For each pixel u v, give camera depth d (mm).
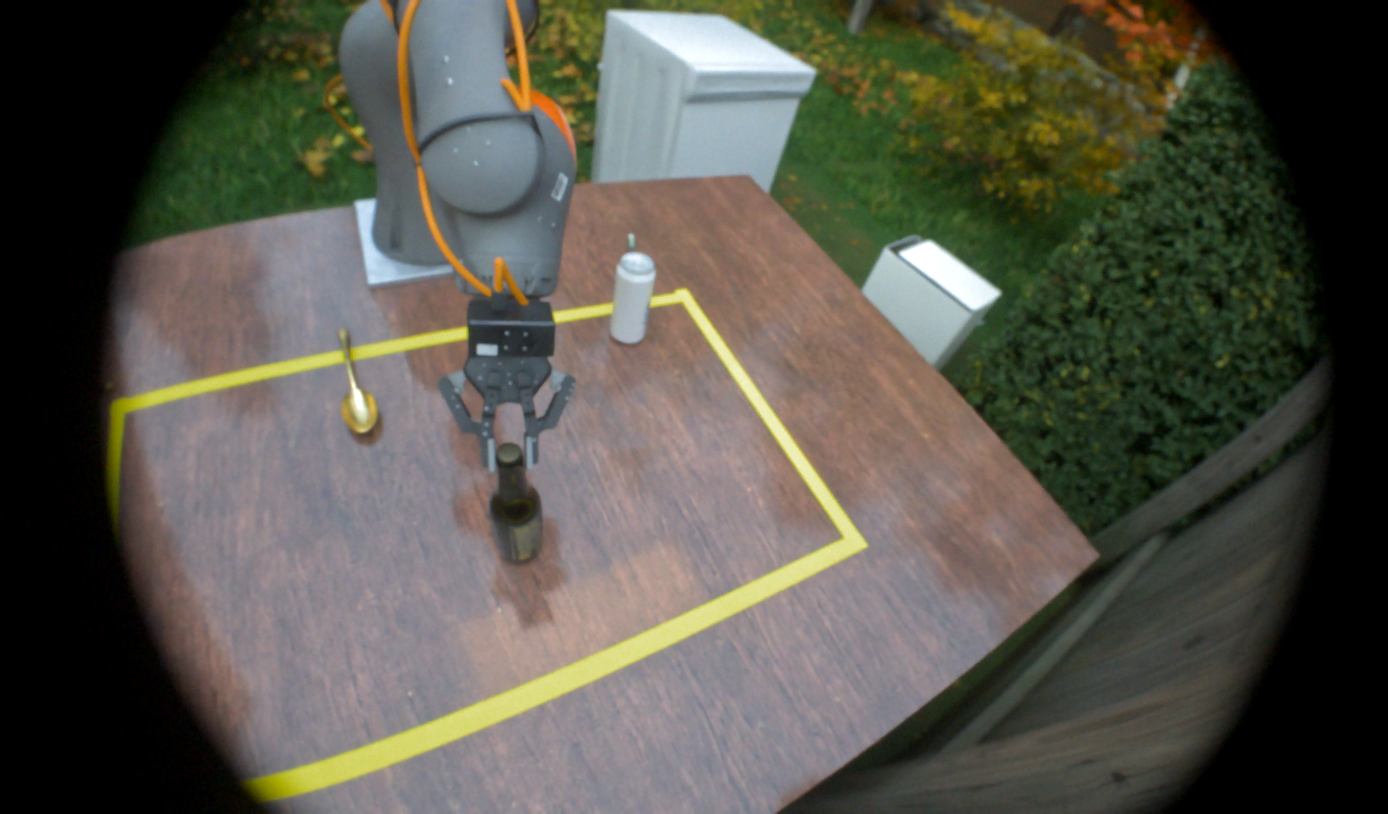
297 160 2259
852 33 6751
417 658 587
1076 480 1882
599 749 574
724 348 1048
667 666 652
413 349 871
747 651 686
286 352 805
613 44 2085
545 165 443
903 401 1071
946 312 2029
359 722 528
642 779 564
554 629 649
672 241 1243
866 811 707
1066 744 441
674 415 911
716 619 704
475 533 702
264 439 704
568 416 859
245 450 686
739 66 1903
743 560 769
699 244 1261
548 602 668
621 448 843
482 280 470
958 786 531
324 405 764
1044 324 1964
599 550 728
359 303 906
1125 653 930
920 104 3343
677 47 1893
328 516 663
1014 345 2122
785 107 2202
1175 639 808
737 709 637
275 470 681
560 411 549
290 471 686
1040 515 958
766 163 2391
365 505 686
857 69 5365
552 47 3848
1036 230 3805
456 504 721
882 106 4692
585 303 1039
